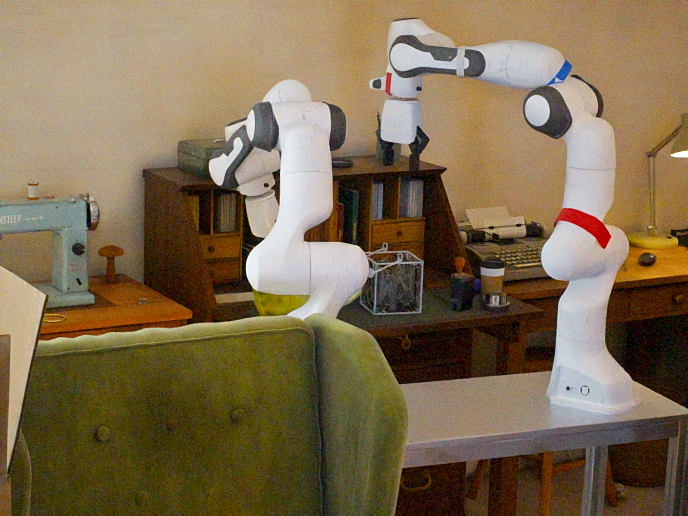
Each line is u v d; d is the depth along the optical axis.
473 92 5.218
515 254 4.996
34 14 4.492
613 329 5.673
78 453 2.951
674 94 5.607
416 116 4.181
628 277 5.028
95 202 4.399
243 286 4.663
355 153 5.057
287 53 4.882
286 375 3.148
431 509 4.871
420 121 4.195
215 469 3.074
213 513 3.079
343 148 5.033
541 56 3.873
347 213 4.893
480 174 5.289
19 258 4.607
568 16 5.336
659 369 5.690
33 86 4.531
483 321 4.417
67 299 4.351
